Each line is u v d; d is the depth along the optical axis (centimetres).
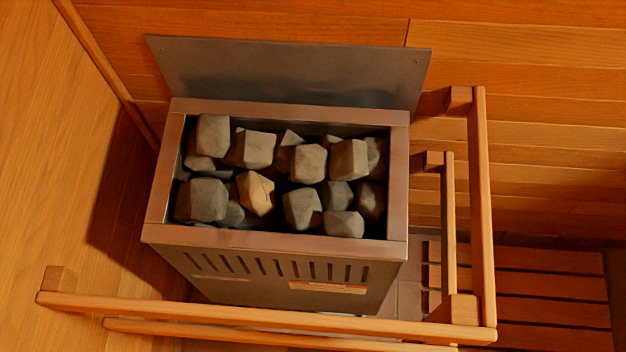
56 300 76.6
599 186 121.2
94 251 94.6
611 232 147.9
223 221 87.7
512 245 160.3
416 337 75.7
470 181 87.1
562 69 83.2
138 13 79.6
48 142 77.8
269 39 82.6
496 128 101.4
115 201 102.0
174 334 100.2
